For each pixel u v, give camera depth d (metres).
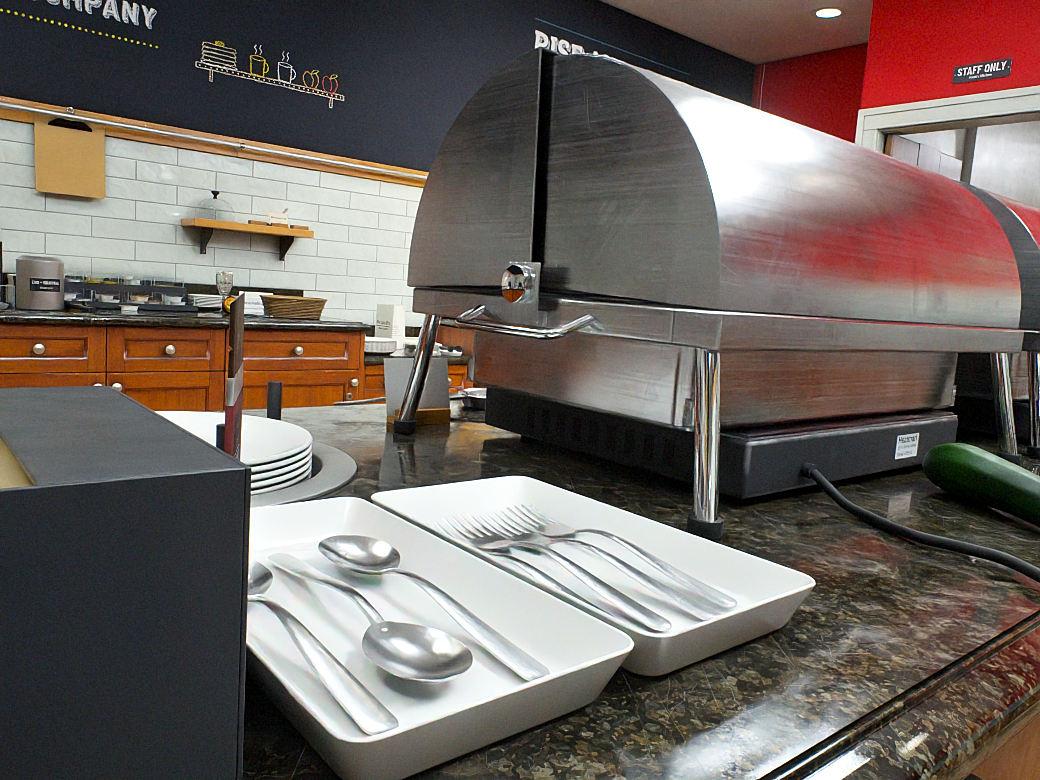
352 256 3.702
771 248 0.597
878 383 0.819
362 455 0.750
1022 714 0.377
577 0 4.372
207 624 0.229
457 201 0.783
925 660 0.387
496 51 4.073
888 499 0.723
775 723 0.318
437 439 0.854
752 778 0.280
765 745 0.302
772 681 0.354
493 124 0.735
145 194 3.098
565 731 0.302
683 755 0.291
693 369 0.629
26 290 2.429
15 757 0.201
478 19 3.978
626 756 0.288
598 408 0.704
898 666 0.378
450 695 0.315
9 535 0.194
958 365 1.126
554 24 4.292
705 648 0.359
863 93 4.084
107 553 0.209
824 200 0.666
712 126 0.602
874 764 0.306
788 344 0.612
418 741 0.255
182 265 3.222
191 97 3.165
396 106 3.751
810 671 0.367
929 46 3.827
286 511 0.476
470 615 0.367
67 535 0.202
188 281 3.245
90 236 2.997
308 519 0.483
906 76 3.914
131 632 0.215
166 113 3.114
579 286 0.666
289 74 3.404
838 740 0.309
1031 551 0.588
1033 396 1.020
